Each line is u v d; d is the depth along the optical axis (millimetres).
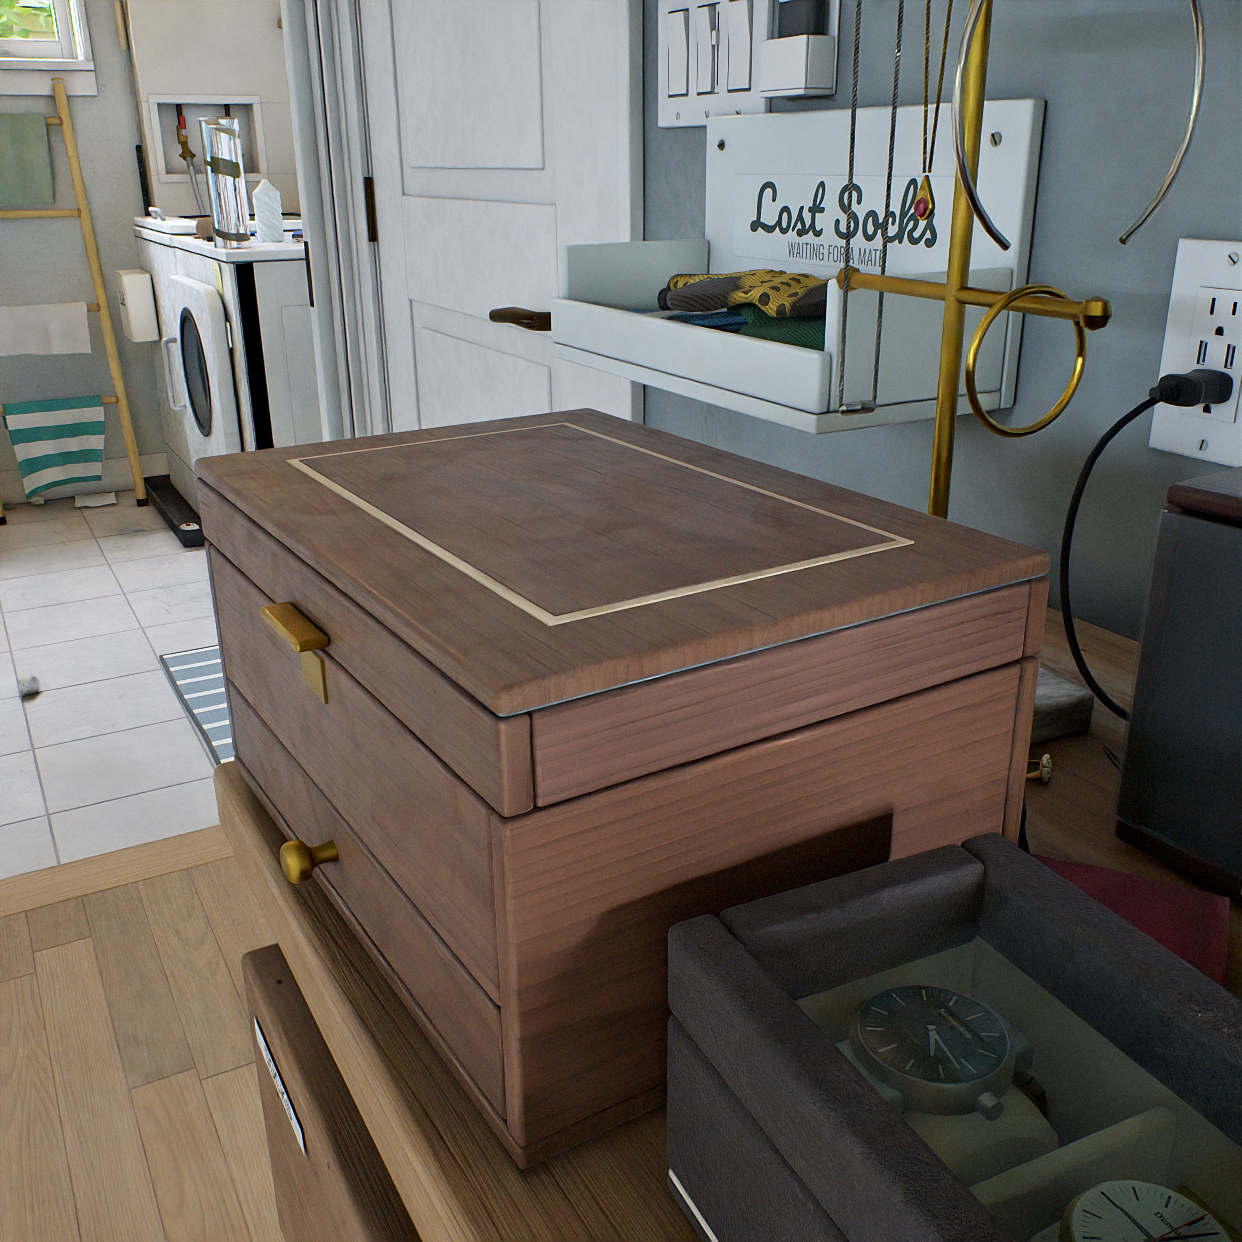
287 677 438
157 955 1837
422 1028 381
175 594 3361
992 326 747
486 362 1532
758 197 950
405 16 1559
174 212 4161
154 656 2942
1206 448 658
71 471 4118
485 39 1367
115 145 4092
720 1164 292
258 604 453
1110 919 299
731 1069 277
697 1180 307
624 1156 340
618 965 325
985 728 380
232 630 499
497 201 1419
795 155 903
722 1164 291
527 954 307
